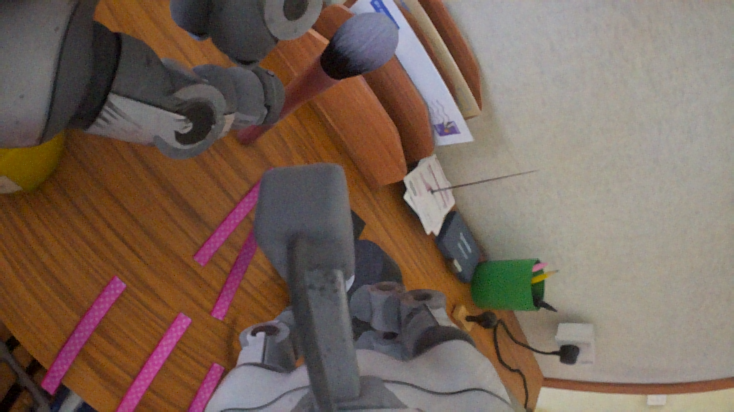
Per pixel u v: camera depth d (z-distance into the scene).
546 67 0.272
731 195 0.214
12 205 0.111
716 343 0.342
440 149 0.420
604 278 0.419
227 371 0.205
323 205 0.055
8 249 0.106
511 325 0.575
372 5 0.228
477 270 0.468
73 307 0.136
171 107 0.072
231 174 0.230
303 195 0.057
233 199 0.229
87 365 0.135
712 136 0.200
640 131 0.255
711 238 0.263
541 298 0.415
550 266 0.466
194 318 0.195
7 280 0.102
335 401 0.068
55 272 0.131
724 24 0.120
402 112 0.291
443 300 0.140
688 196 0.259
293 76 0.276
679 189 0.262
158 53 0.190
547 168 0.354
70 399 0.407
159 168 0.190
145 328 0.169
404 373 0.083
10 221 0.109
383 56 0.130
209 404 0.085
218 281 0.212
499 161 0.385
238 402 0.079
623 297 0.421
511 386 0.563
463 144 0.395
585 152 0.311
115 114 0.059
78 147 0.148
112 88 0.054
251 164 0.243
